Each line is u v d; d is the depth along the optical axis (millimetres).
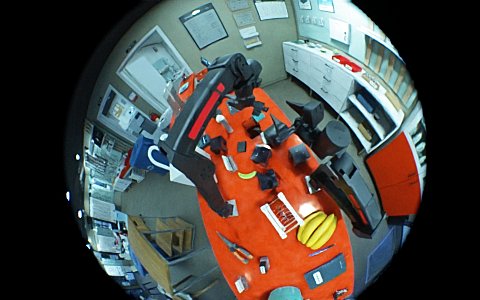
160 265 360
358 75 527
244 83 253
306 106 186
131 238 549
